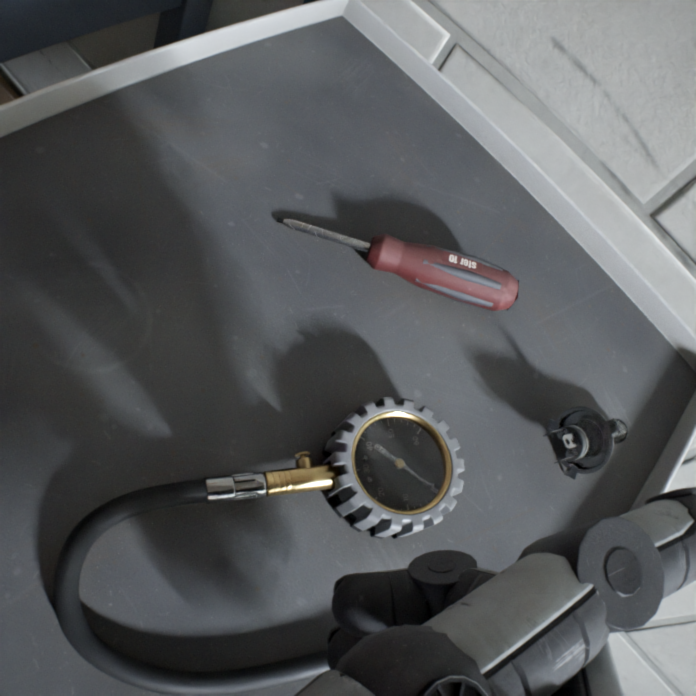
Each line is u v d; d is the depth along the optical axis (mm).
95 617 265
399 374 382
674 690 834
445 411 383
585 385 436
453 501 322
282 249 391
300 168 427
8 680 239
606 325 473
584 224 493
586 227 493
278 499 321
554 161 539
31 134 361
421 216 449
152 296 345
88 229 348
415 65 513
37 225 337
